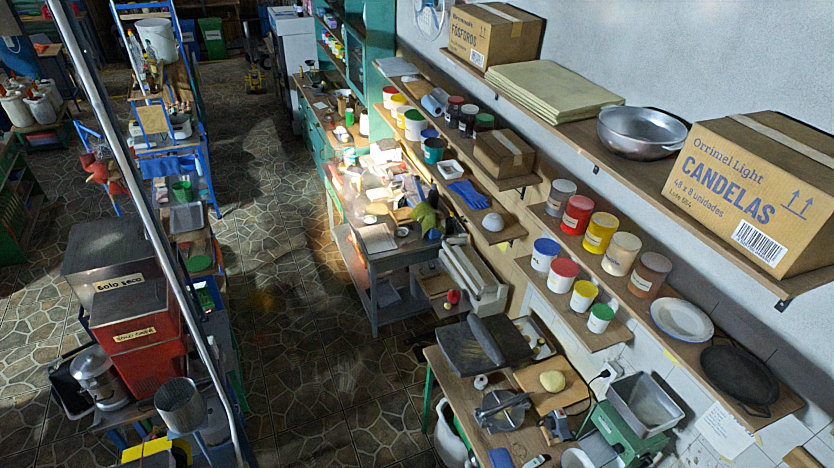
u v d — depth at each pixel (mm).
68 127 5820
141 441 2810
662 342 1444
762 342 1378
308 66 5430
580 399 2160
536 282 2076
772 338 1347
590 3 1701
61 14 1023
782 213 971
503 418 2048
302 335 3470
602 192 1859
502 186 2144
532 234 2400
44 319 3517
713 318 1515
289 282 3898
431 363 2318
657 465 1914
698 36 1352
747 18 1219
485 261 2978
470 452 2087
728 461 1580
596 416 1863
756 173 1006
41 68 5718
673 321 1501
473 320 2291
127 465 1578
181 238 3016
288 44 5194
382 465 2739
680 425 1749
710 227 1138
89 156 2608
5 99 4990
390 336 3487
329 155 4481
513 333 2335
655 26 1475
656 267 1513
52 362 2971
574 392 2188
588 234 1741
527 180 2192
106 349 1863
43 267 3955
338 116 4409
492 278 2828
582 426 1955
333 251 4225
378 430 2907
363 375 3215
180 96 4610
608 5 1628
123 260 2044
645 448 1706
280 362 3278
